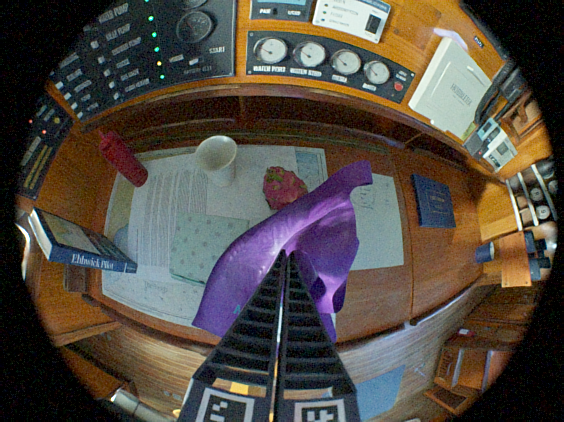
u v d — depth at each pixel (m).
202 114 0.445
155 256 0.308
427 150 0.483
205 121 0.405
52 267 0.119
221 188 0.376
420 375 0.818
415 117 0.290
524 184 0.179
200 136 0.417
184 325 0.272
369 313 0.324
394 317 0.322
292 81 0.255
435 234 0.409
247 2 0.111
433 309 0.320
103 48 0.083
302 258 0.296
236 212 0.363
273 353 0.058
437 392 0.588
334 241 0.148
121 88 0.174
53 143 0.117
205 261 0.317
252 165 0.402
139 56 0.135
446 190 0.455
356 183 0.265
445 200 0.439
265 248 0.299
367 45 0.172
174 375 0.703
